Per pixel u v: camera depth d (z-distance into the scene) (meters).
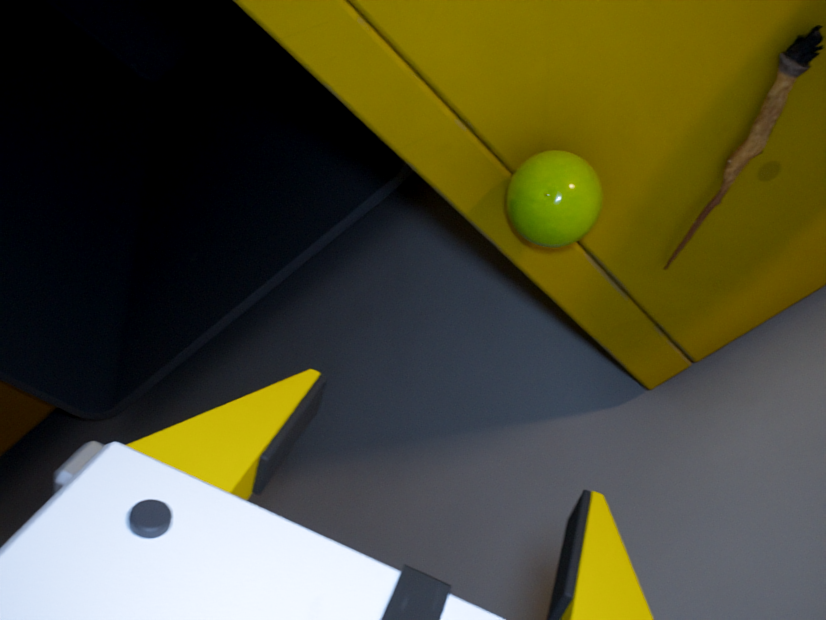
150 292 0.906
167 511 0.118
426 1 0.281
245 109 0.988
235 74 1.074
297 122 0.870
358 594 0.117
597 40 0.300
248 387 0.742
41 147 0.998
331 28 0.282
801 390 0.398
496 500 0.488
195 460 0.161
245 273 0.778
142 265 0.960
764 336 0.426
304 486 0.616
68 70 1.136
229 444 0.168
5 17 1.087
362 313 0.681
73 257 0.935
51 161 0.998
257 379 0.739
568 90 0.312
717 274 0.390
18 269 0.859
